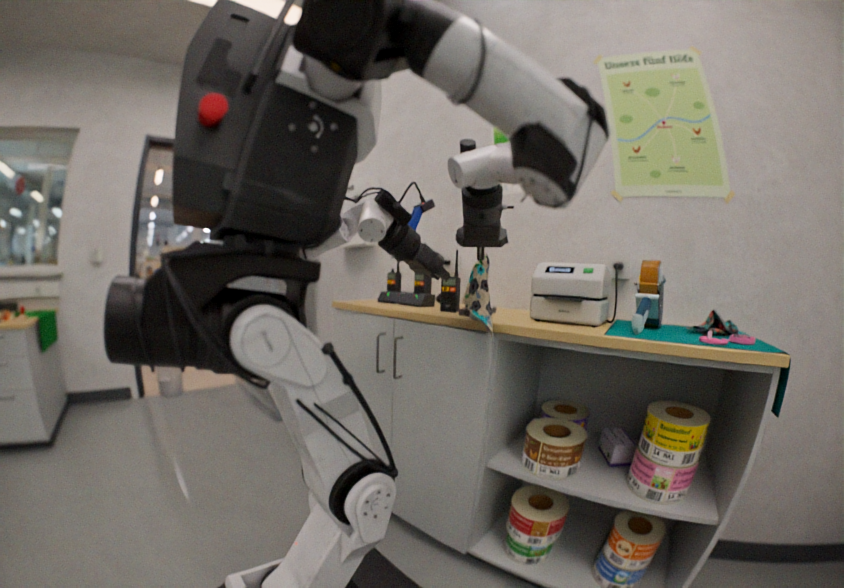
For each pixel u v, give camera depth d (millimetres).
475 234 682
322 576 441
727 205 637
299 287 434
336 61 245
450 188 1356
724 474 449
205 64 238
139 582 447
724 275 664
